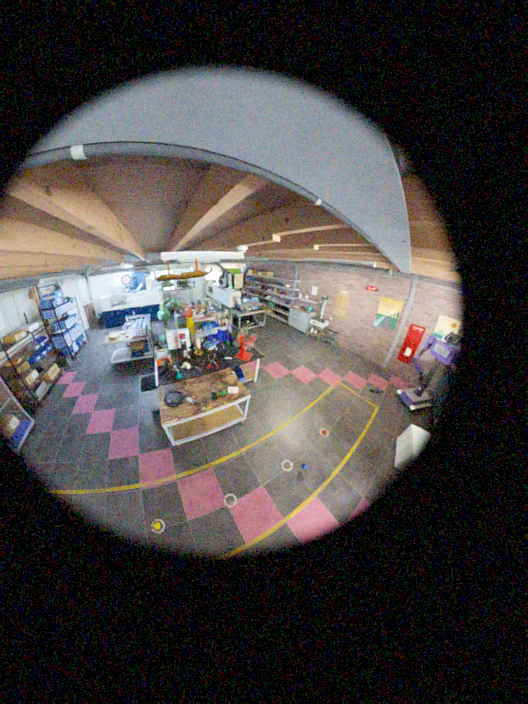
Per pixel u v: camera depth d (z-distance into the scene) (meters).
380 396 1.877
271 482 1.132
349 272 3.398
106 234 0.672
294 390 2.596
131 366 3.391
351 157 0.118
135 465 1.294
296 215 0.725
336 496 0.752
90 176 0.348
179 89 0.059
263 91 0.060
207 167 0.443
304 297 5.188
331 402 2.131
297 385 2.713
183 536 0.592
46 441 1.135
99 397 2.310
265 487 1.085
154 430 1.868
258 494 1.017
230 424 1.887
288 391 2.595
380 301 2.665
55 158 0.087
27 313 2.242
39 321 2.671
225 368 2.357
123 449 1.474
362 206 0.253
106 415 1.964
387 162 0.091
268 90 0.058
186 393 1.832
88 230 0.528
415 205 0.205
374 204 0.220
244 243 1.293
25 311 2.176
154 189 0.577
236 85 0.056
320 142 0.113
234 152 0.167
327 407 2.052
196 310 5.130
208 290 7.523
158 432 1.844
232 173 0.324
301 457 1.362
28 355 1.690
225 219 1.180
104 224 0.627
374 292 2.794
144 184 0.514
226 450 1.616
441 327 1.274
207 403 1.678
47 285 3.089
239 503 0.940
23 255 0.758
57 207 0.252
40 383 1.951
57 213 0.282
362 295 3.134
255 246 2.007
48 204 0.219
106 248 1.979
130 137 0.112
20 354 1.652
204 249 2.388
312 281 4.731
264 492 1.029
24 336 1.655
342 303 3.756
